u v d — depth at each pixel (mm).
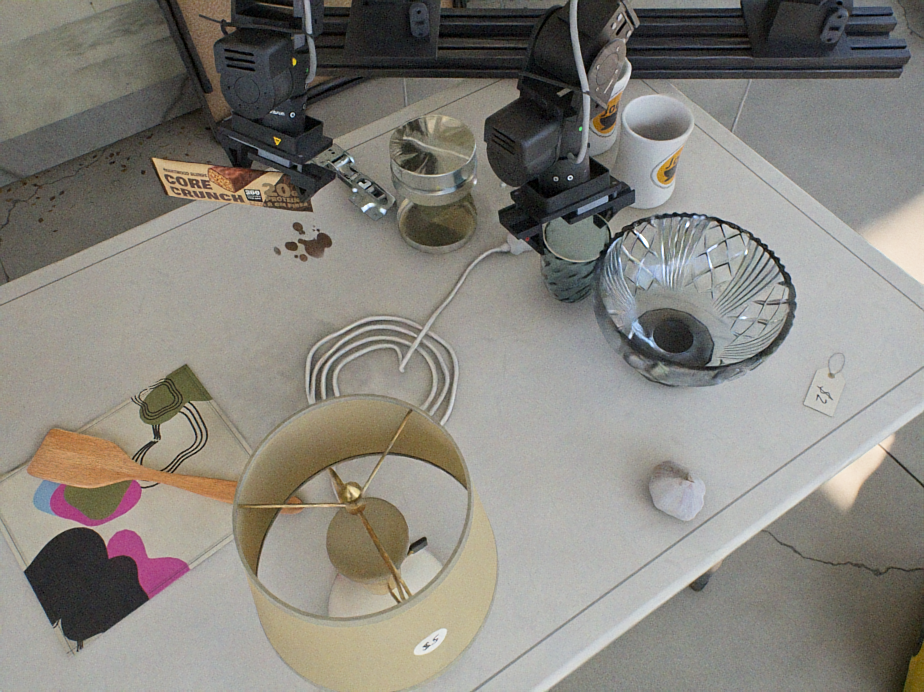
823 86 2266
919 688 1287
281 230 1025
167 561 786
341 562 535
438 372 905
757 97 2246
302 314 952
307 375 898
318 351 923
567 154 809
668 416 870
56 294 972
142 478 828
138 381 903
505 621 753
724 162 1082
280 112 834
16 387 901
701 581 1452
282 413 878
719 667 1421
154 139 2183
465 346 924
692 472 795
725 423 865
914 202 2021
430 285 974
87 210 2042
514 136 738
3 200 2063
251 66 742
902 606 1477
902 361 905
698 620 1466
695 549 789
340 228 1026
